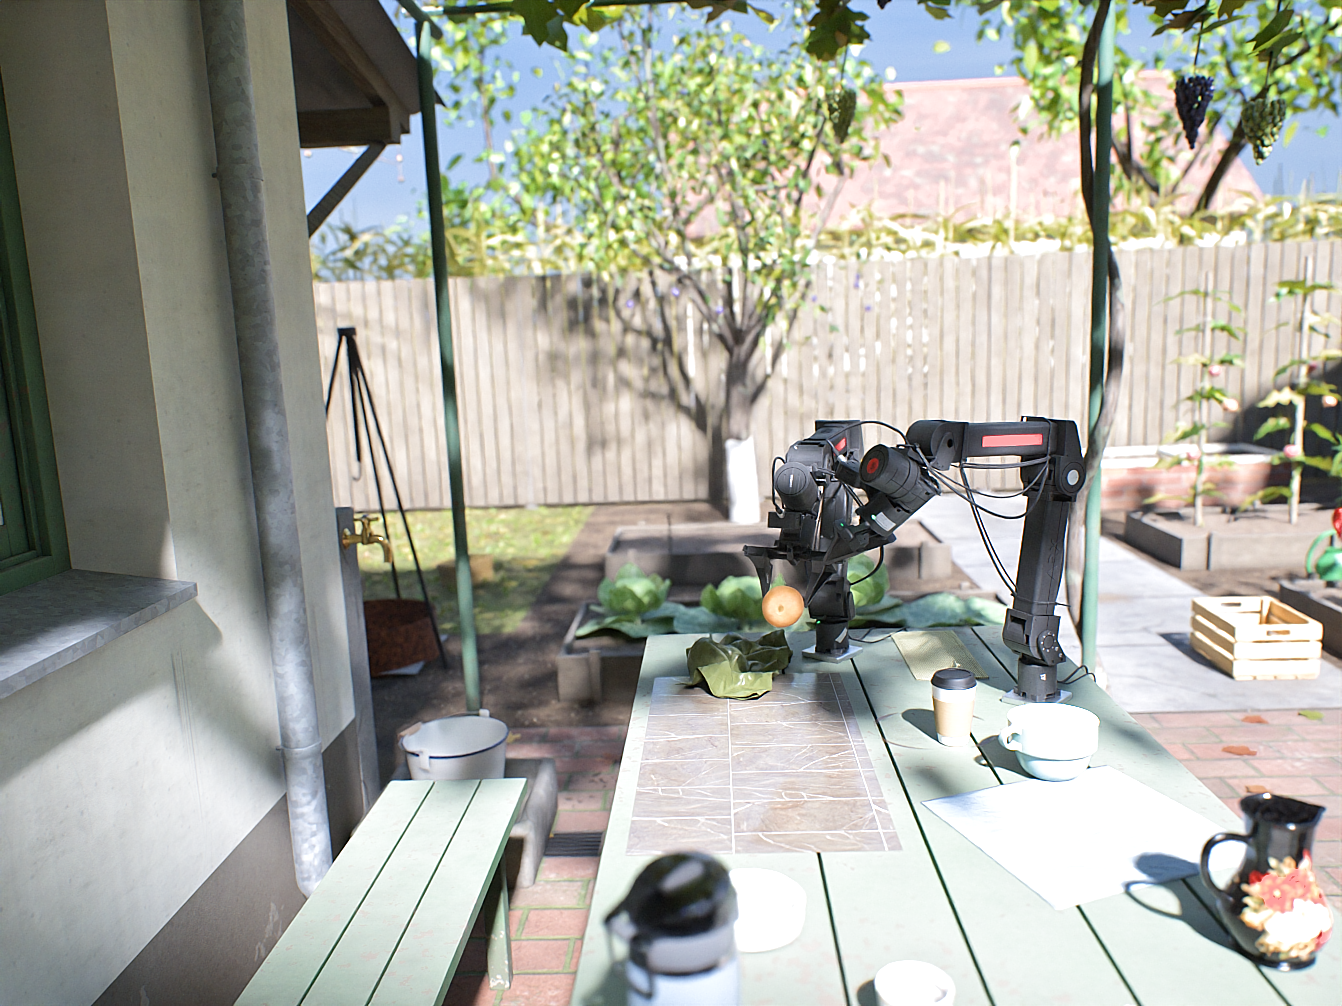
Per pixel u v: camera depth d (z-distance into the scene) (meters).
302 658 2.236
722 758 1.561
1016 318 7.902
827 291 7.917
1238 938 1.029
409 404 8.183
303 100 3.551
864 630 2.171
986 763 1.508
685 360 8.047
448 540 6.954
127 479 1.875
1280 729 3.456
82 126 1.771
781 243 5.505
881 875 1.218
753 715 1.726
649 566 5.667
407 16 3.306
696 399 8.094
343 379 8.172
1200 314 7.848
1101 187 3.209
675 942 0.706
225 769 2.061
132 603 1.747
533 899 2.608
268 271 2.114
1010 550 6.196
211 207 2.080
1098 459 3.302
